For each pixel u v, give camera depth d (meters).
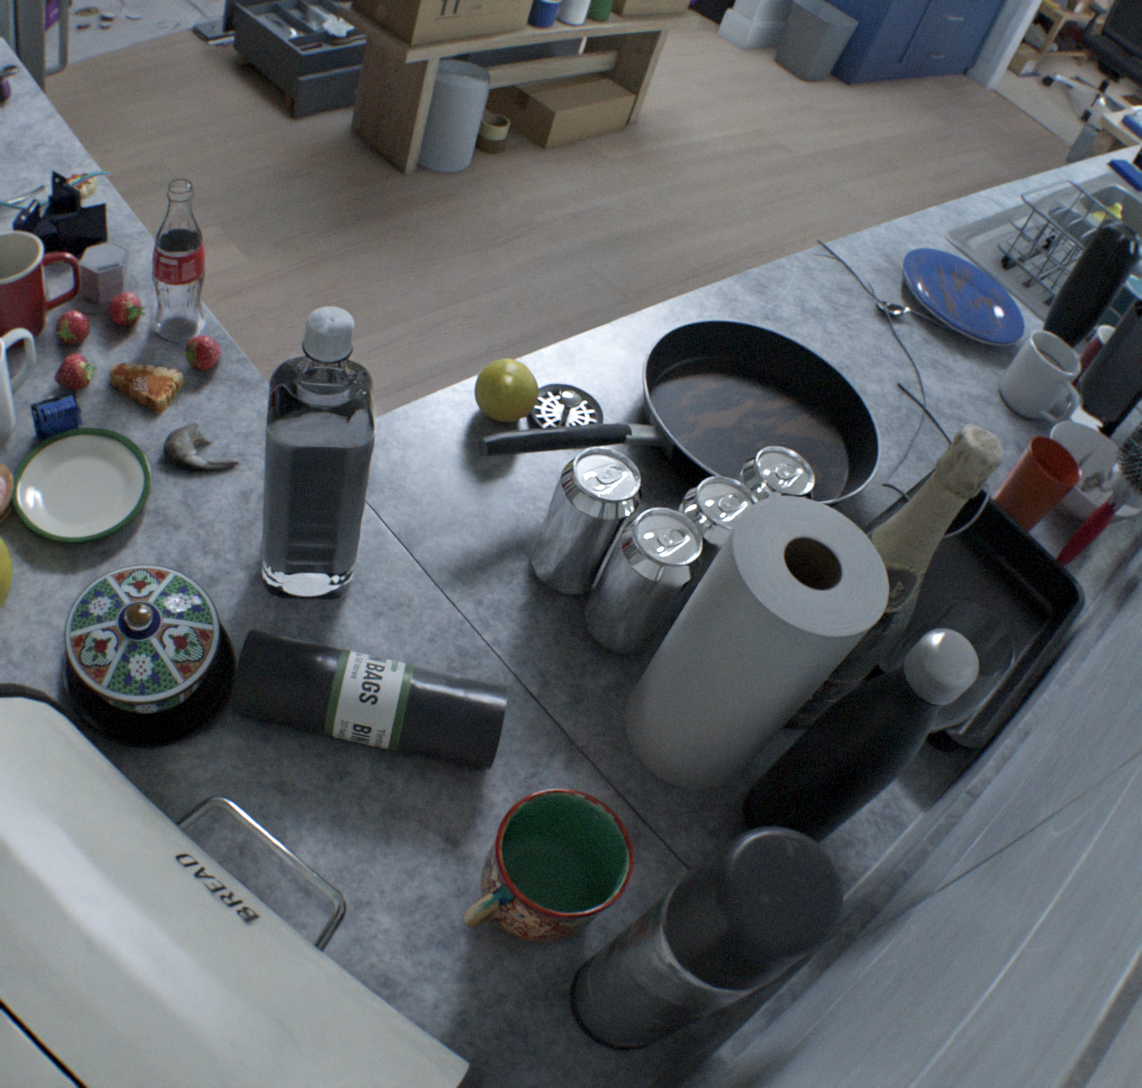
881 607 0.629
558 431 0.875
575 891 0.685
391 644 0.789
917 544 0.672
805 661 0.627
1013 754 0.756
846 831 0.787
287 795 0.690
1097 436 1.142
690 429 1.020
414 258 2.533
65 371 0.834
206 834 0.655
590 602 0.830
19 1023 0.503
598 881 0.679
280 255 2.419
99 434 0.817
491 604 0.837
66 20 1.352
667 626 0.869
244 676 0.678
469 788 0.732
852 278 1.301
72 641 0.646
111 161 2.516
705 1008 0.516
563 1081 0.612
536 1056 0.619
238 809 0.617
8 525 0.755
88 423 0.840
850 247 1.353
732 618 0.633
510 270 2.597
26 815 0.478
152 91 2.787
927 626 0.945
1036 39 5.509
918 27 4.057
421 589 0.828
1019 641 0.966
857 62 4.026
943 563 1.004
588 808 0.655
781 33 4.125
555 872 0.690
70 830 0.489
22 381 0.814
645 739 0.766
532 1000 0.644
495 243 2.656
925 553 0.678
